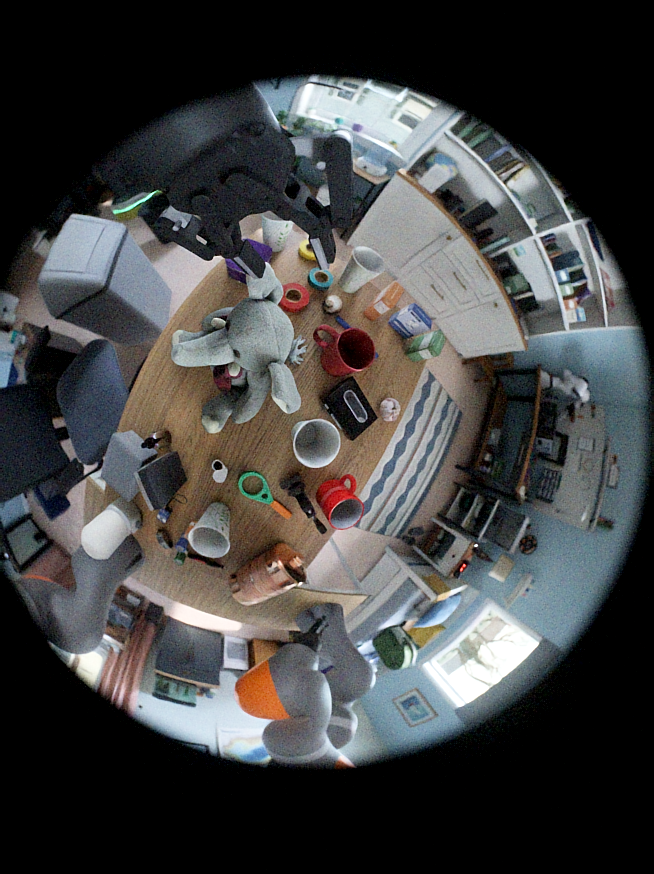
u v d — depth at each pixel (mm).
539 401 932
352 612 1252
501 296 667
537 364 1018
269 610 503
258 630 1262
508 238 307
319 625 324
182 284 834
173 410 315
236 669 755
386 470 1380
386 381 439
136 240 598
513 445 1482
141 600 804
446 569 1156
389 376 441
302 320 368
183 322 298
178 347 158
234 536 374
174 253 759
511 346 908
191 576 410
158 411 305
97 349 404
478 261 594
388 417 421
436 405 1479
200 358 183
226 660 808
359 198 772
